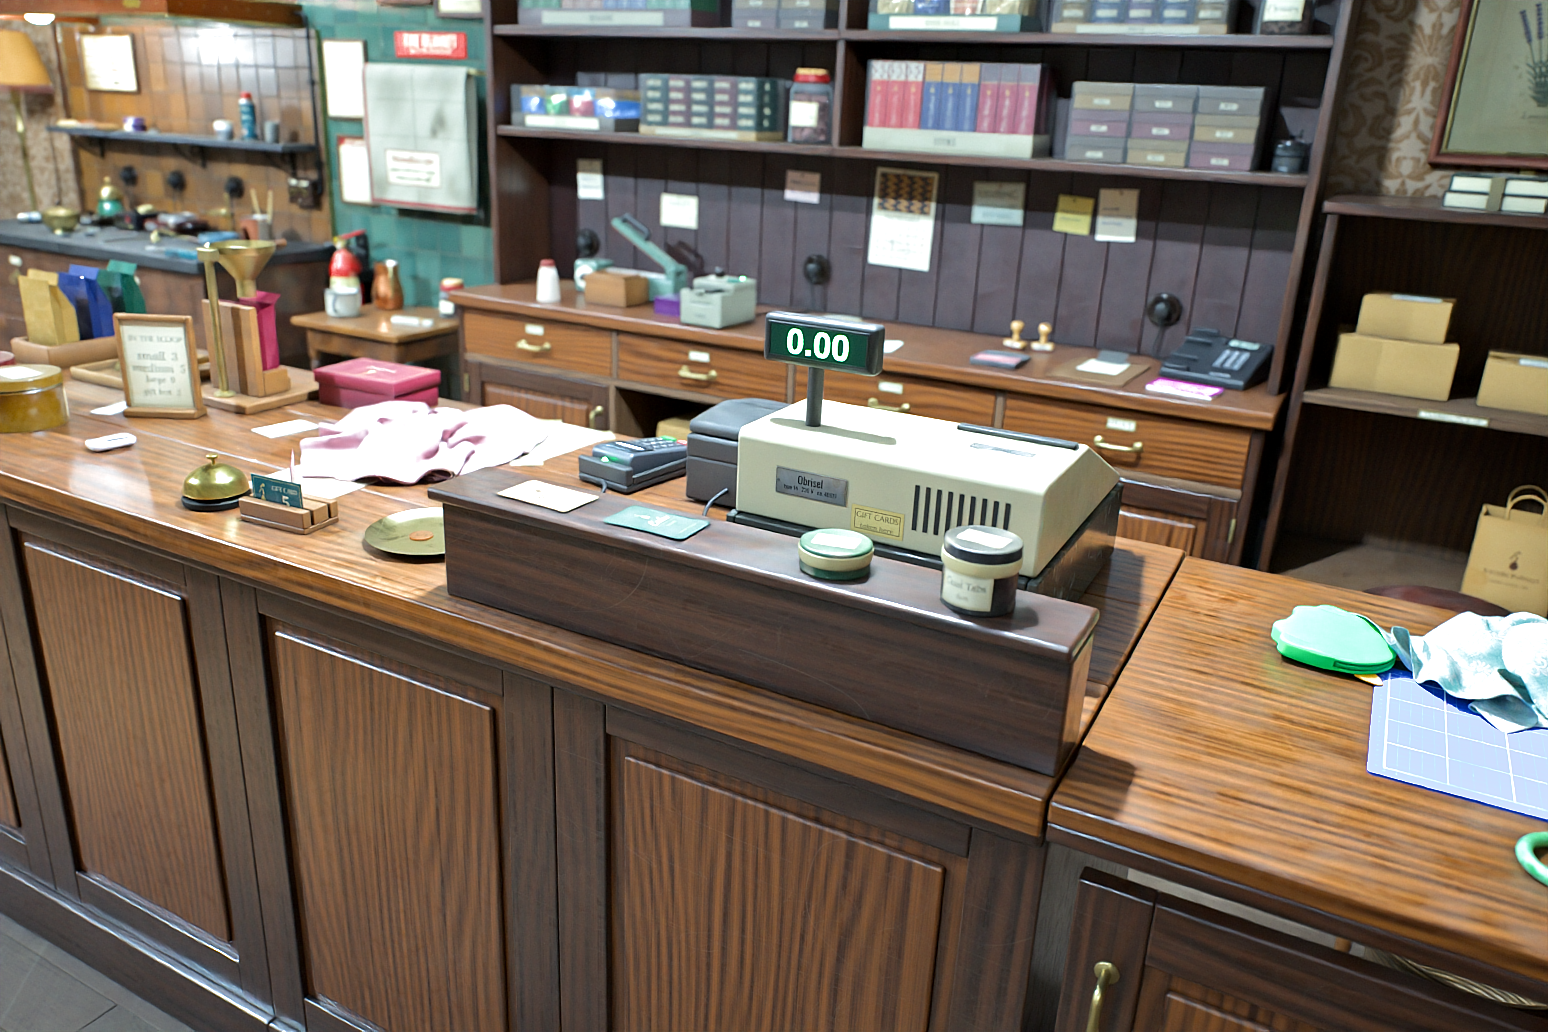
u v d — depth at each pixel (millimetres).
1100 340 2866
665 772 1207
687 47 3192
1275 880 875
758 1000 1231
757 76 3115
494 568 1241
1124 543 1528
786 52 3056
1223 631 1279
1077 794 962
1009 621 976
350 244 3948
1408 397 2331
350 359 4219
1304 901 869
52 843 1932
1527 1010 1537
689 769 1199
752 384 2915
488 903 1411
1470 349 2490
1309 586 1413
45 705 1819
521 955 1403
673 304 3055
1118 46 2527
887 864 1098
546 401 3265
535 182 3486
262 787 1577
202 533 1430
